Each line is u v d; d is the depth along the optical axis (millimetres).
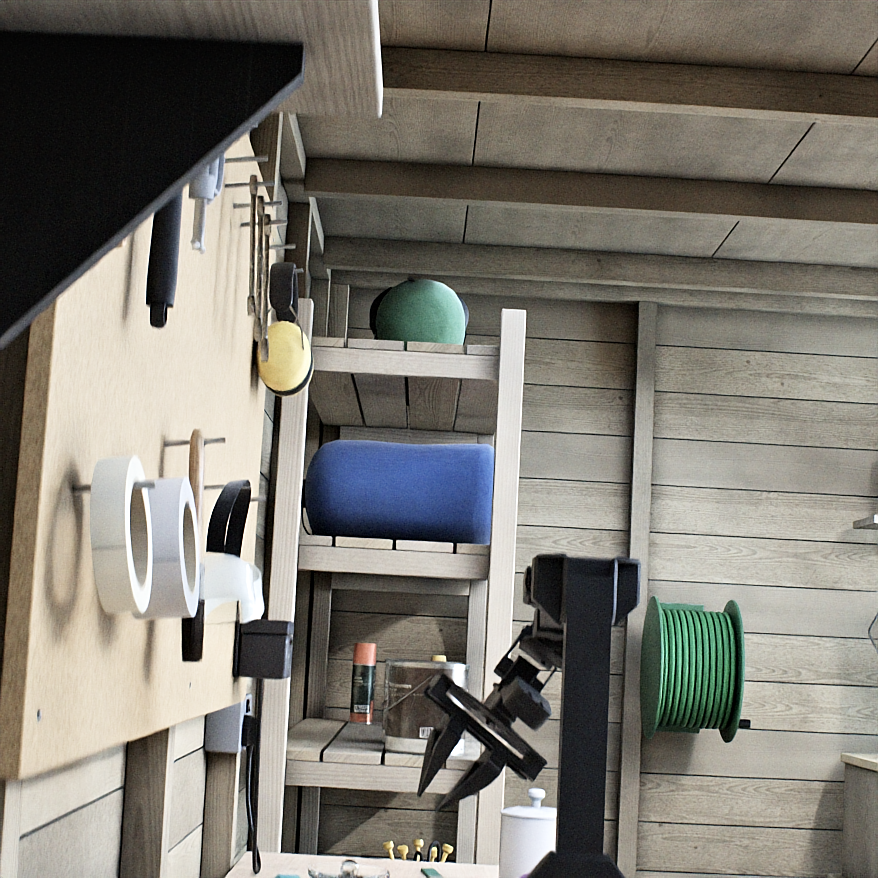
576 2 2353
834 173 3111
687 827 4036
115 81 806
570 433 4163
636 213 3228
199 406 1788
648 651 3883
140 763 1802
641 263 3838
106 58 807
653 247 3776
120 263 1294
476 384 3278
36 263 794
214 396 1908
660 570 4116
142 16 783
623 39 2488
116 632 1362
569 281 3867
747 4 2320
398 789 2842
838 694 4080
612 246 3790
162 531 1288
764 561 4121
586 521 4130
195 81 806
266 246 2065
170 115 804
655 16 2388
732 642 3736
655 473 4147
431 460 2981
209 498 1912
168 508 1297
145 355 1432
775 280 3835
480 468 2974
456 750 2934
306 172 3203
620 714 4070
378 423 3960
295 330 2289
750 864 4025
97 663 1286
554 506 4134
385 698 3186
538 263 3835
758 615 4104
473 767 1743
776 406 4171
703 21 2395
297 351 2279
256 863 2392
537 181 3204
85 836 1592
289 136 2930
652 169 3161
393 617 4096
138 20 788
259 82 806
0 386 1117
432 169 3206
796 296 4160
